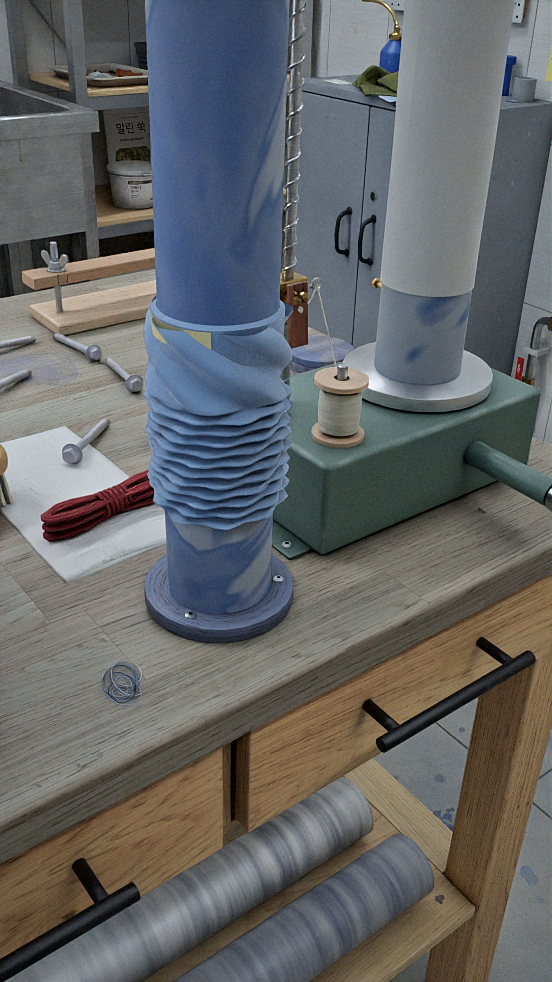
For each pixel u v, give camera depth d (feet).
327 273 8.356
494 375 2.754
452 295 2.441
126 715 1.902
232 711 1.943
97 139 9.500
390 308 2.512
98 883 1.858
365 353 2.753
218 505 1.952
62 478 2.702
